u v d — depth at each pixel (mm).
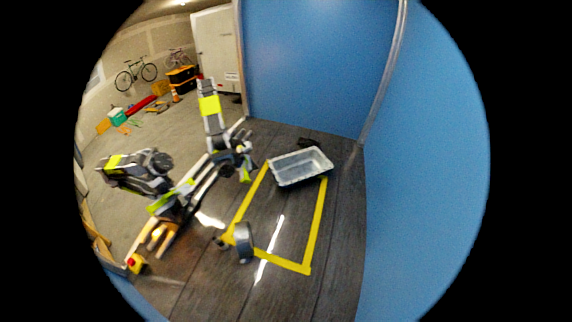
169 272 437
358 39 624
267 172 821
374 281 375
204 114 493
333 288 440
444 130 261
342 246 551
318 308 392
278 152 936
